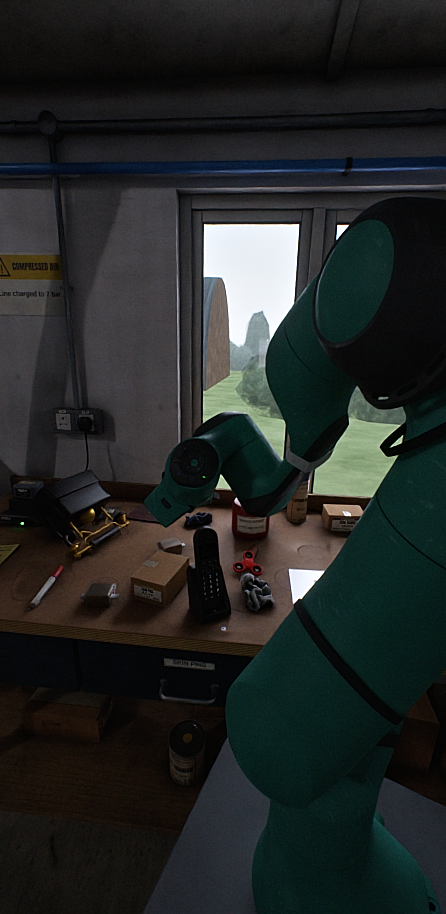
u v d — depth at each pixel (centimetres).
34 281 124.4
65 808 97.6
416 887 39.6
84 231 118.7
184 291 125.2
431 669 24.9
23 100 110.2
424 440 21.2
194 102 106.1
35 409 138.0
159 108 107.4
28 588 82.6
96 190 115.0
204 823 50.1
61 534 99.2
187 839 48.5
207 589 74.7
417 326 18.5
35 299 126.1
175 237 116.6
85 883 99.6
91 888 98.7
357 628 25.7
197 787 102.9
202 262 123.3
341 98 102.6
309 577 89.7
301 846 36.1
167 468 52.3
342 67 99.8
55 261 121.9
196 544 73.1
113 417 135.9
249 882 44.8
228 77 103.7
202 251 122.3
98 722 112.5
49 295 125.2
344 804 33.9
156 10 84.6
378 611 24.6
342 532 113.2
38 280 124.2
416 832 49.9
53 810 97.2
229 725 29.0
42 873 101.2
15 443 142.8
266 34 90.2
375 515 25.3
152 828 94.4
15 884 98.8
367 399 23.8
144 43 93.8
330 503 126.8
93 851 105.9
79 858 104.4
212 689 75.2
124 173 108.9
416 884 39.9
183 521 117.8
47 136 109.3
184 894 43.7
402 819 51.2
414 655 24.3
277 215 117.0
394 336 19.2
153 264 119.6
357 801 34.0
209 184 111.5
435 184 106.1
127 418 135.4
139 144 110.4
